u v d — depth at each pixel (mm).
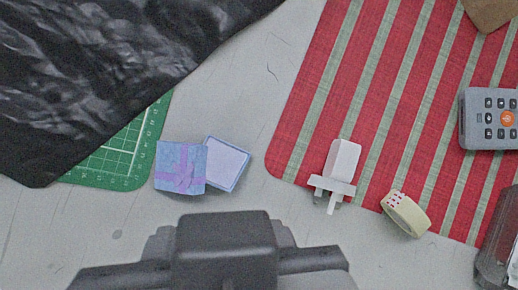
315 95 444
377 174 470
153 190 390
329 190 450
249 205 421
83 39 360
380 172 472
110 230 377
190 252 133
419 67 489
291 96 435
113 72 366
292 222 437
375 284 471
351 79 459
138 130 383
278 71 432
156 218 391
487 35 524
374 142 469
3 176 354
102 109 365
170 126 395
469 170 515
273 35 430
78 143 362
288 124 434
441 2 500
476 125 487
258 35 424
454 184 507
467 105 485
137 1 380
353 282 168
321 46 446
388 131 475
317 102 445
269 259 142
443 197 502
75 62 362
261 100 425
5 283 356
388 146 475
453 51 506
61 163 359
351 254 461
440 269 502
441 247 503
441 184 501
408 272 487
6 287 356
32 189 359
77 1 360
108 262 377
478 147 490
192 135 402
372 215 470
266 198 427
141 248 386
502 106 500
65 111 356
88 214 371
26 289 359
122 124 376
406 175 484
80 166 367
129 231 383
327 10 449
